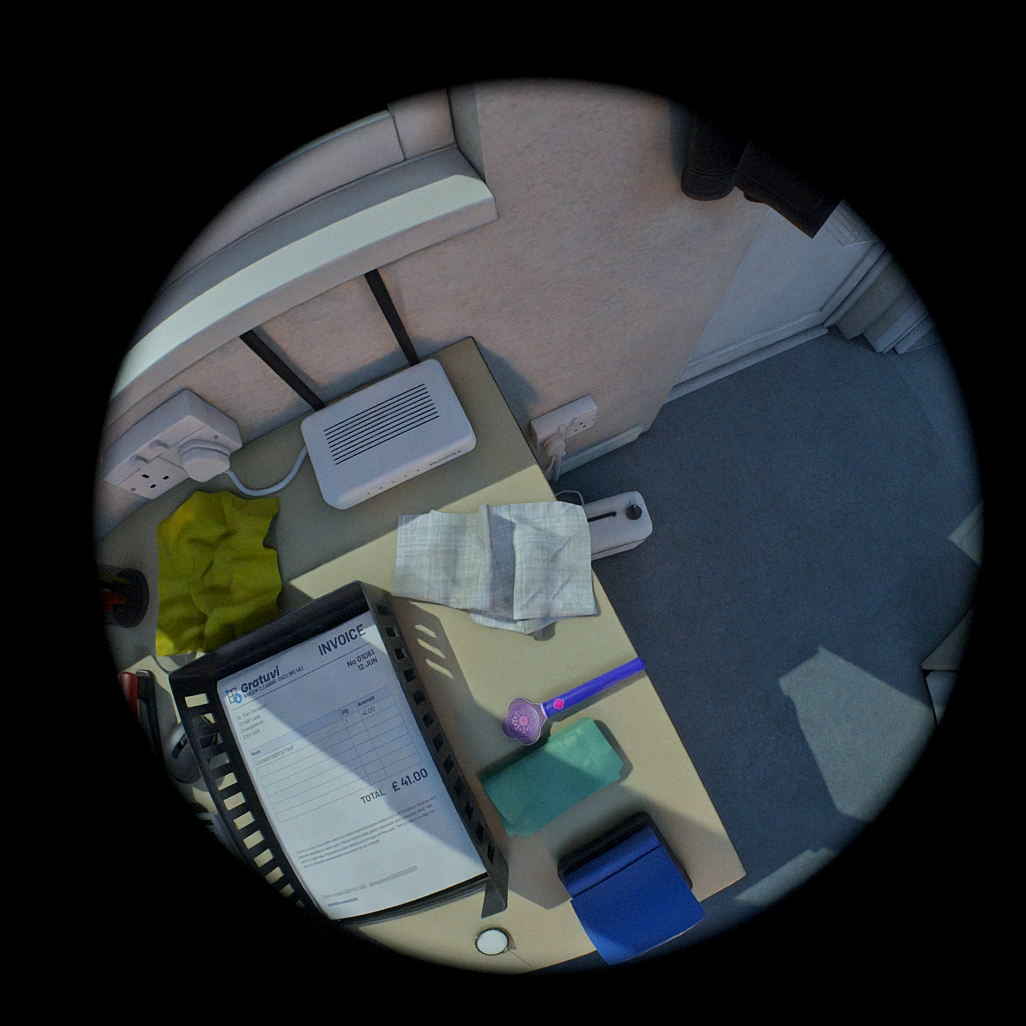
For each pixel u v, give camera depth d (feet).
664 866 1.079
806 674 3.585
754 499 3.980
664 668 3.629
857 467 4.050
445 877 1.161
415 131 1.002
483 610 1.403
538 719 1.313
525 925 1.175
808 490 3.996
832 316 4.254
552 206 1.256
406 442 1.449
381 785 1.231
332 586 1.449
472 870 1.167
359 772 1.240
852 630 3.666
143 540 1.497
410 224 1.023
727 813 3.319
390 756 1.253
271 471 1.556
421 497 1.521
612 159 1.160
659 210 1.459
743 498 3.983
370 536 1.490
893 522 3.906
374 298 1.287
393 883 1.154
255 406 1.444
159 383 1.014
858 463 4.060
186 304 0.991
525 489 1.524
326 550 1.479
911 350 4.377
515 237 1.317
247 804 1.210
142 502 1.526
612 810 1.267
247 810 1.193
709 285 2.126
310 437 1.461
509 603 1.402
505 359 1.960
